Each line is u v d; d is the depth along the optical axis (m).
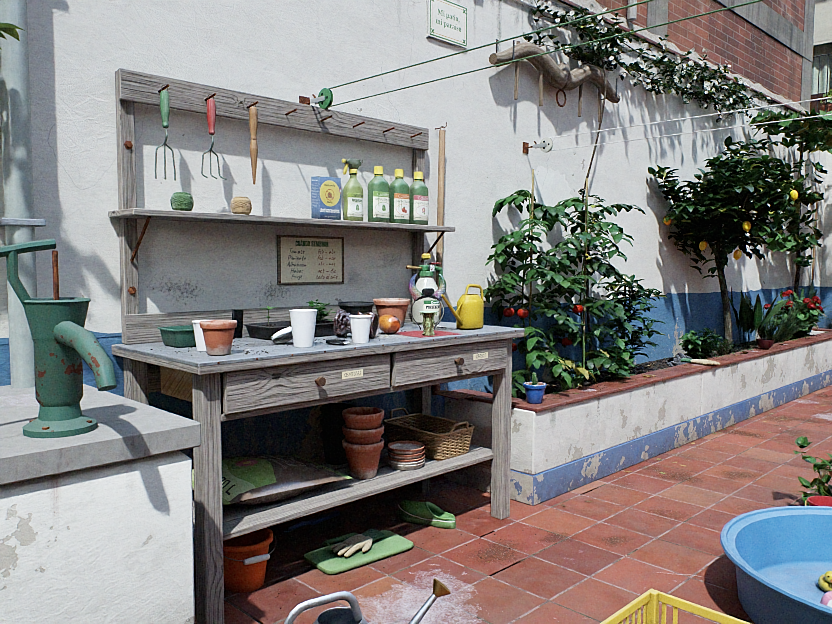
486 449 3.097
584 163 4.340
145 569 1.599
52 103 2.191
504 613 2.214
